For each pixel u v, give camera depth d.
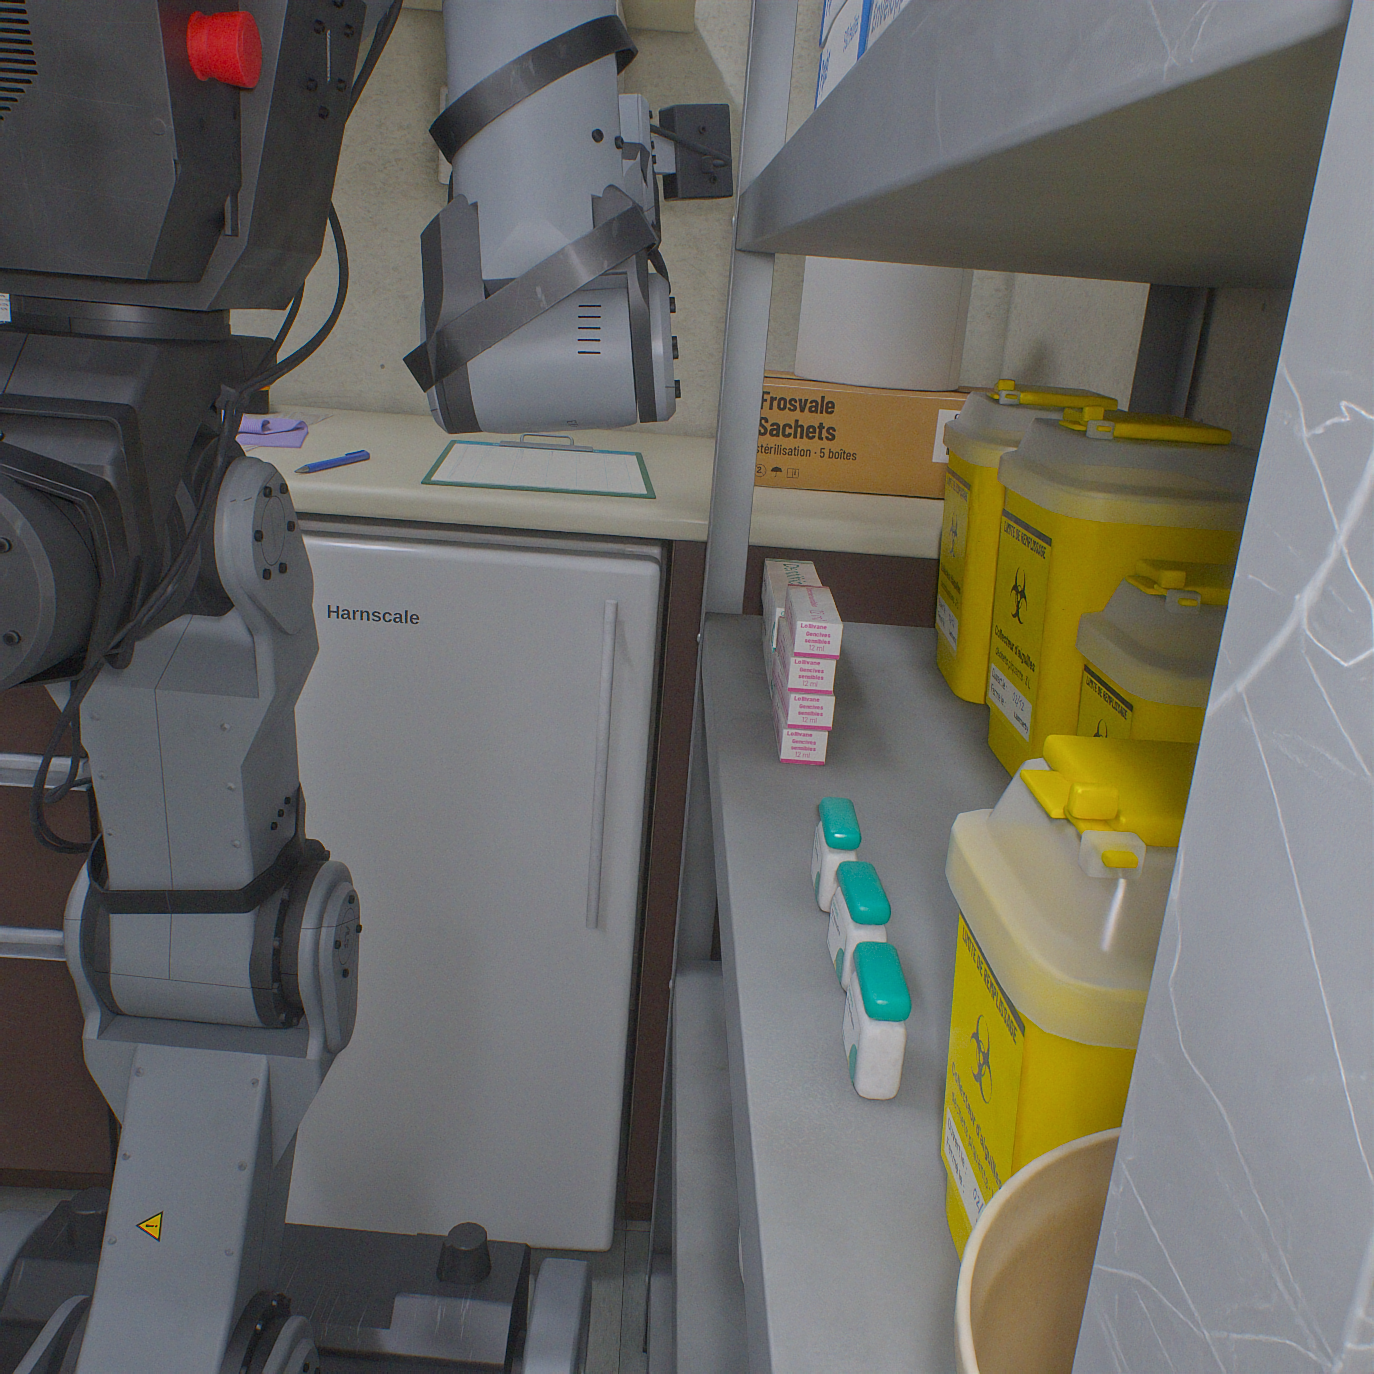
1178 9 0.134
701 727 1.253
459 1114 1.448
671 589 1.319
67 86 0.587
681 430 1.823
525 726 1.314
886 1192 0.454
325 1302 1.209
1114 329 1.351
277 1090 1.003
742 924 0.633
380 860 1.356
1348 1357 0.083
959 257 0.810
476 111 0.643
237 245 0.685
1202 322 1.112
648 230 0.658
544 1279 1.247
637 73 1.687
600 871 1.318
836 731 0.919
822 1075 0.518
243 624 0.896
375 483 1.260
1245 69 0.124
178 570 0.717
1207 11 0.126
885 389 1.451
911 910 0.662
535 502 1.250
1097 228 0.395
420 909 1.373
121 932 0.933
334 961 0.977
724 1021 1.219
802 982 0.585
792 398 1.401
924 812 0.788
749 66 1.049
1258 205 0.271
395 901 1.370
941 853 0.732
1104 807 0.334
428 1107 1.445
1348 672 0.088
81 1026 1.455
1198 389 1.127
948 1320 0.400
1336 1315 0.084
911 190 0.305
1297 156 0.186
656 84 1.691
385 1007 1.407
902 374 1.448
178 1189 0.975
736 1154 0.524
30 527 0.599
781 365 1.798
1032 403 0.957
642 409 0.700
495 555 1.265
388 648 1.288
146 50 0.578
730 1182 1.003
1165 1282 0.110
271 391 1.800
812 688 0.834
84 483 0.628
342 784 1.330
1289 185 0.226
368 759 1.323
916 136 0.279
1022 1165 0.360
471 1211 1.487
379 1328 1.185
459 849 1.353
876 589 1.318
